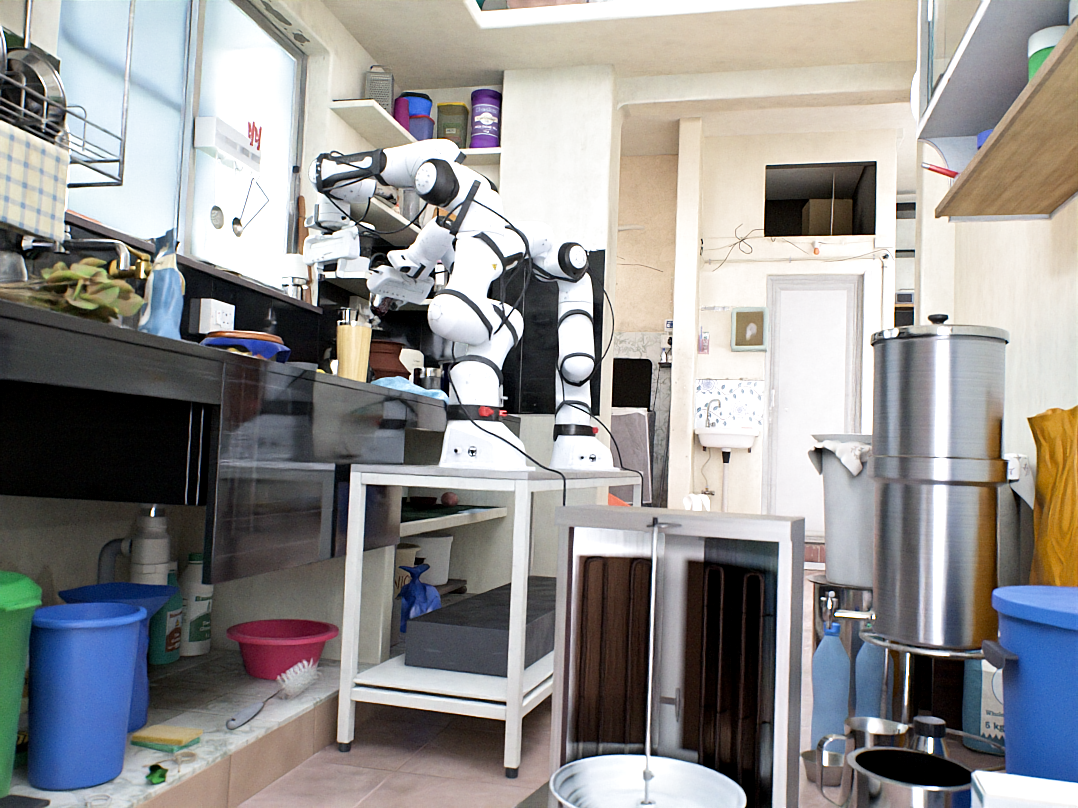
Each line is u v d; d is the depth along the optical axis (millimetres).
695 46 3187
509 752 1722
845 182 7260
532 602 2298
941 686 2151
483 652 1924
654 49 3223
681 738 1425
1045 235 2194
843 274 6123
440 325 1903
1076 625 1087
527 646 1991
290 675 1821
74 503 1933
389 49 3306
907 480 1684
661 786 1379
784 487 6160
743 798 1247
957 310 3091
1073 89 1455
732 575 1382
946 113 2061
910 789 1175
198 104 2485
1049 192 1980
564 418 2764
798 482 6141
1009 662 1202
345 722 1831
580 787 1346
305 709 1766
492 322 1964
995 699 1983
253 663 1959
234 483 1472
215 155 2526
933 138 2213
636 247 6783
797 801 1371
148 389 1254
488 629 1923
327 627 2091
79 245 1750
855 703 2064
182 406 1517
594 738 1438
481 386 1944
